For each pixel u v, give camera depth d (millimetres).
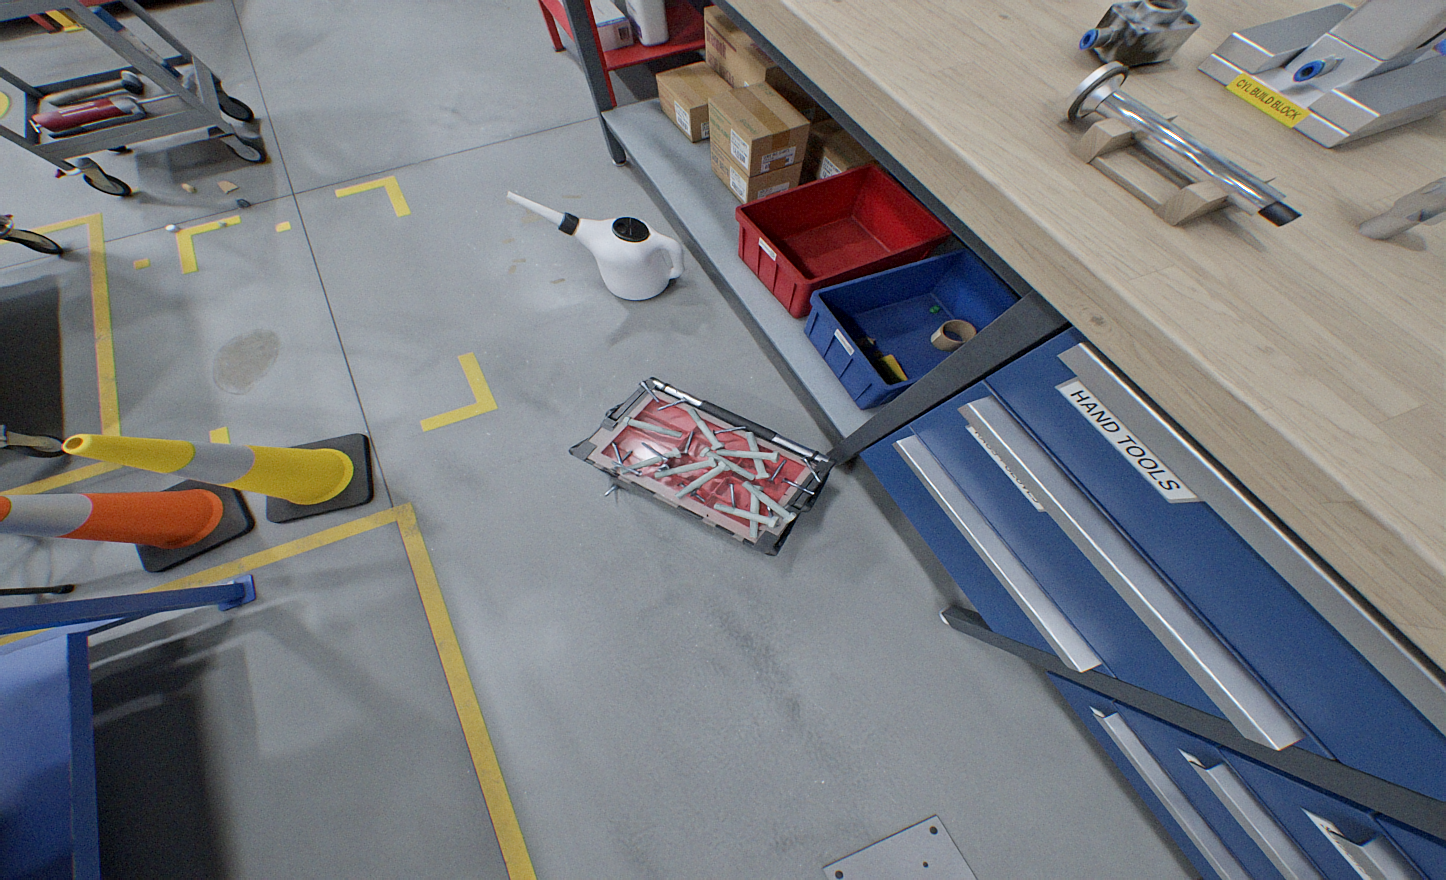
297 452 1046
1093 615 508
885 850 855
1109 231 283
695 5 1736
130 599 856
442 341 1306
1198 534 343
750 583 1042
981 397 482
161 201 1541
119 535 958
